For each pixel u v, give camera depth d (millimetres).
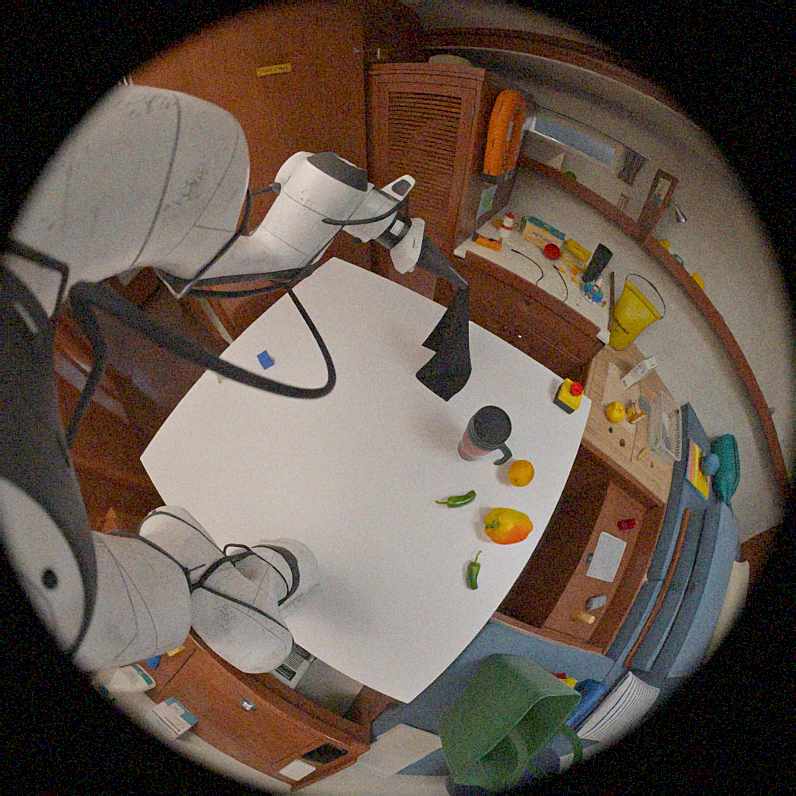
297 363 767
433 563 543
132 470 921
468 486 621
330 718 354
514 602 1005
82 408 65
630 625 460
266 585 286
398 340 801
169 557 158
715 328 538
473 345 797
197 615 174
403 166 836
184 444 652
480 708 302
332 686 676
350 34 256
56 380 577
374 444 667
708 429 756
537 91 630
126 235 61
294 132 517
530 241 1125
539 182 1091
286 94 377
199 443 655
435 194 891
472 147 627
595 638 568
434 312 851
